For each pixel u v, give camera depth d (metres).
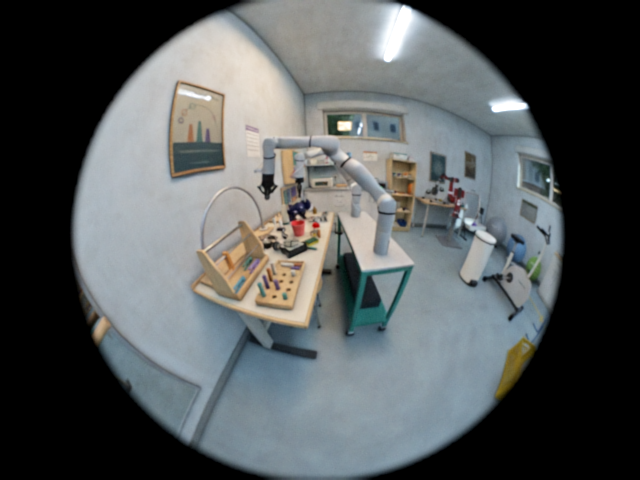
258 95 0.869
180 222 0.501
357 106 2.069
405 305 1.199
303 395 0.560
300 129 2.217
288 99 1.506
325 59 0.963
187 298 0.511
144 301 0.248
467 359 0.412
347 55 0.831
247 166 1.014
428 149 2.165
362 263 0.721
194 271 0.588
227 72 0.410
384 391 0.512
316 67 1.173
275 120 1.307
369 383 0.602
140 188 0.244
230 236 0.906
